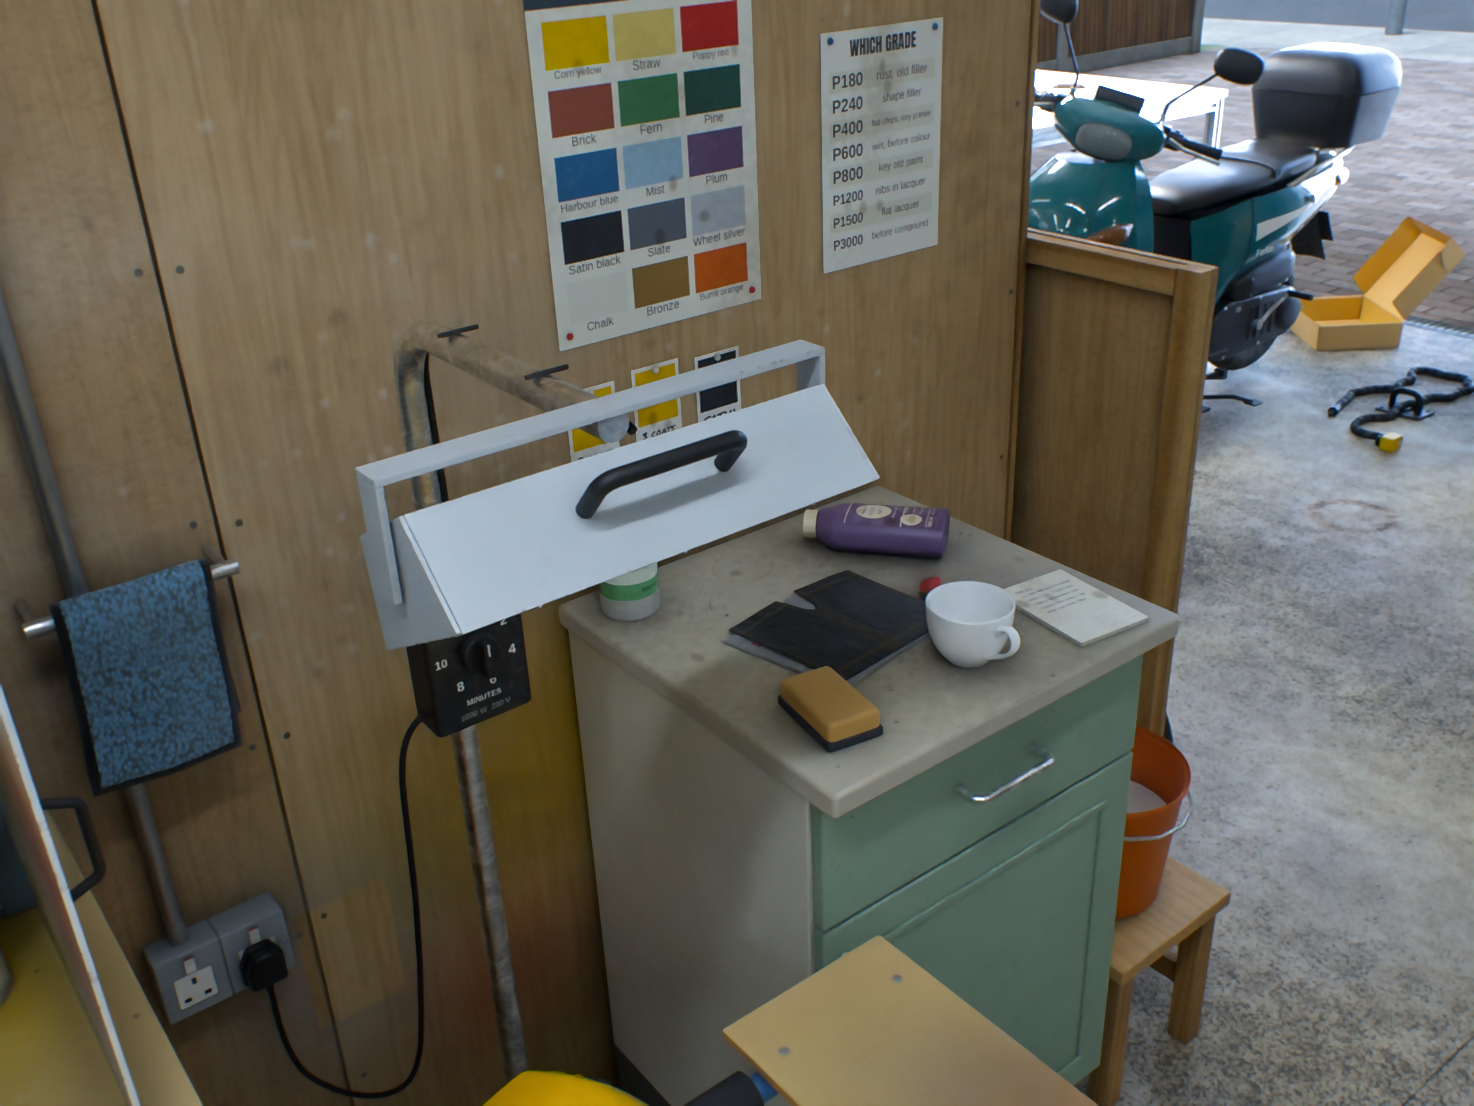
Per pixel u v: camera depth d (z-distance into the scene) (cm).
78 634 127.3
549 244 152.7
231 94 127.1
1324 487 400.9
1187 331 183.5
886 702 145.2
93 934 118.1
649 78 153.4
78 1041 107.1
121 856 145.9
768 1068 117.1
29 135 118.1
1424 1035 215.9
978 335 201.7
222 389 135.8
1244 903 244.7
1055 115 399.8
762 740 139.9
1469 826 260.9
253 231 132.5
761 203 169.0
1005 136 191.3
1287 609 338.0
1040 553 222.3
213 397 135.5
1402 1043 214.7
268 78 128.6
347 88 133.4
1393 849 255.9
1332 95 477.5
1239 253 432.4
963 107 184.5
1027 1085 114.2
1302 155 444.3
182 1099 101.4
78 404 127.9
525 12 141.8
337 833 161.8
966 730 140.4
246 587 144.4
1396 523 377.7
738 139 163.6
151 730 134.6
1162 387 192.9
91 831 91.4
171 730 135.7
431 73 138.0
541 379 106.0
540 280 153.6
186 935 151.6
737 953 160.2
